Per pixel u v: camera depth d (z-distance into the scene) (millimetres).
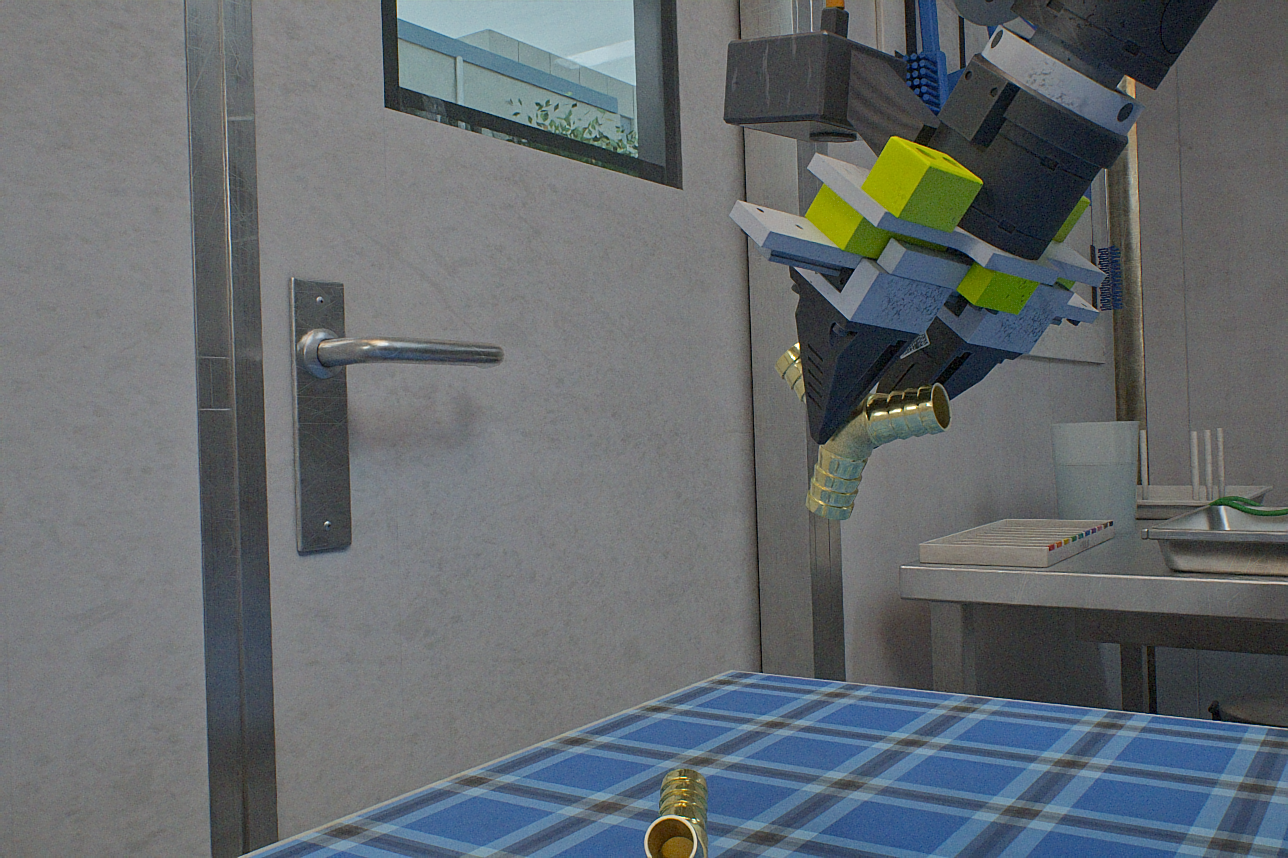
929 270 404
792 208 1229
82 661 637
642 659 1079
